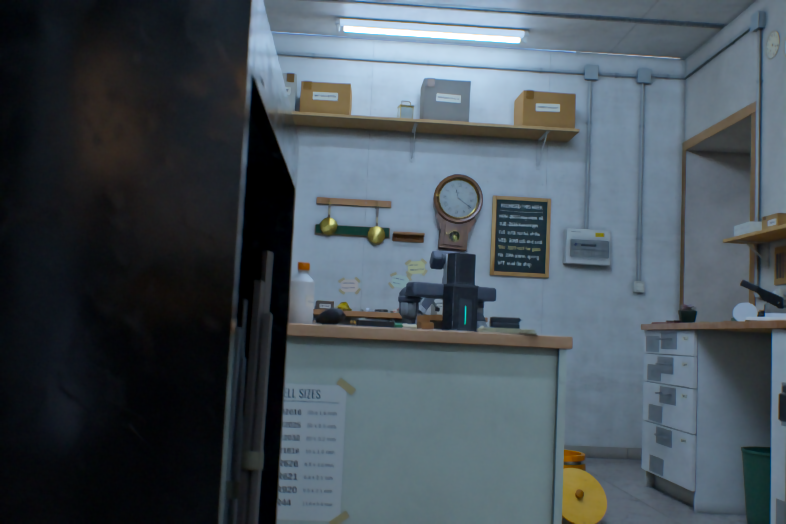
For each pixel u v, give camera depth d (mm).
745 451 3688
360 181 5697
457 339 1893
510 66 5823
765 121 4685
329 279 5630
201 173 697
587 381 5669
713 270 5730
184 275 689
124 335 682
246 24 709
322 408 1880
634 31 5436
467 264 4621
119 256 687
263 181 1330
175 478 675
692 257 5729
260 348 1275
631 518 3687
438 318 5128
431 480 1881
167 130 698
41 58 697
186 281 689
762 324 3285
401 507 1872
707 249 5740
